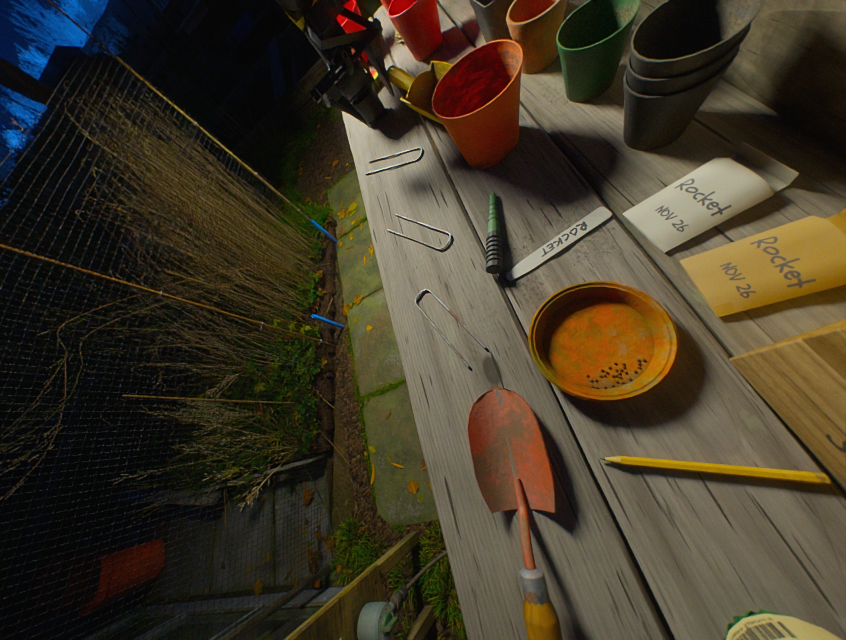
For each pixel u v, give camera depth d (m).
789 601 0.194
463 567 0.296
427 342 0.399
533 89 0.443
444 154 0.498
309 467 1.458
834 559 0.191
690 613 0.214
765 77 0.272
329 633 0.640
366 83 0.561
